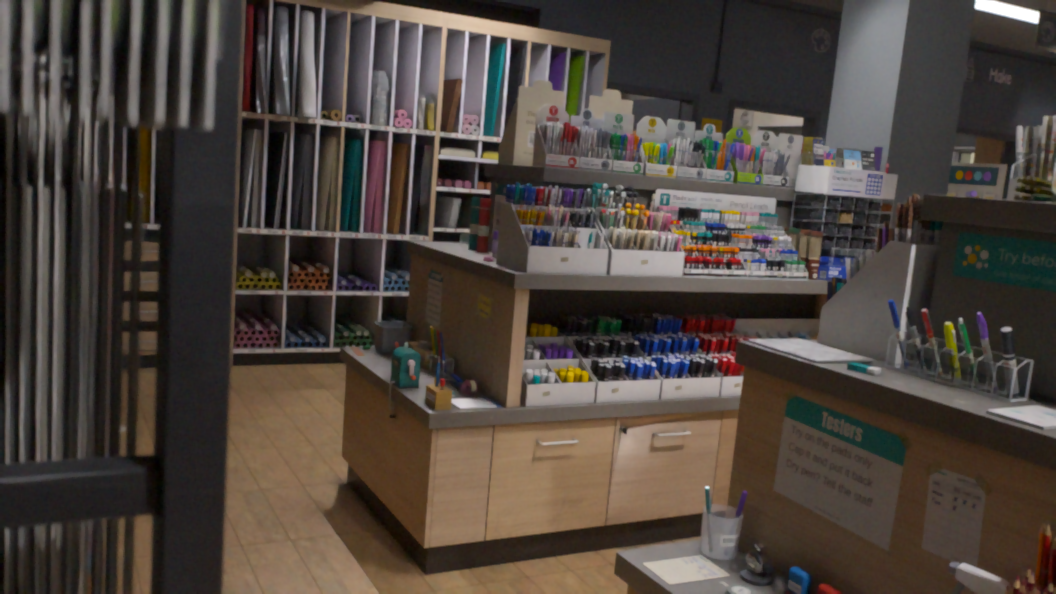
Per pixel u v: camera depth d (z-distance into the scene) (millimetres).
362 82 5782
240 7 425
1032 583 1290
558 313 3561
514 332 2950
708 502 1912
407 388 3134
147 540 3071
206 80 273
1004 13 7648
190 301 437
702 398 3354
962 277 1748
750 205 3599
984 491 1459
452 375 3258
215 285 441
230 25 424
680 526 3461
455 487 2955
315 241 6183
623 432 3216
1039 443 1363
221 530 463
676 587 1763
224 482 460
